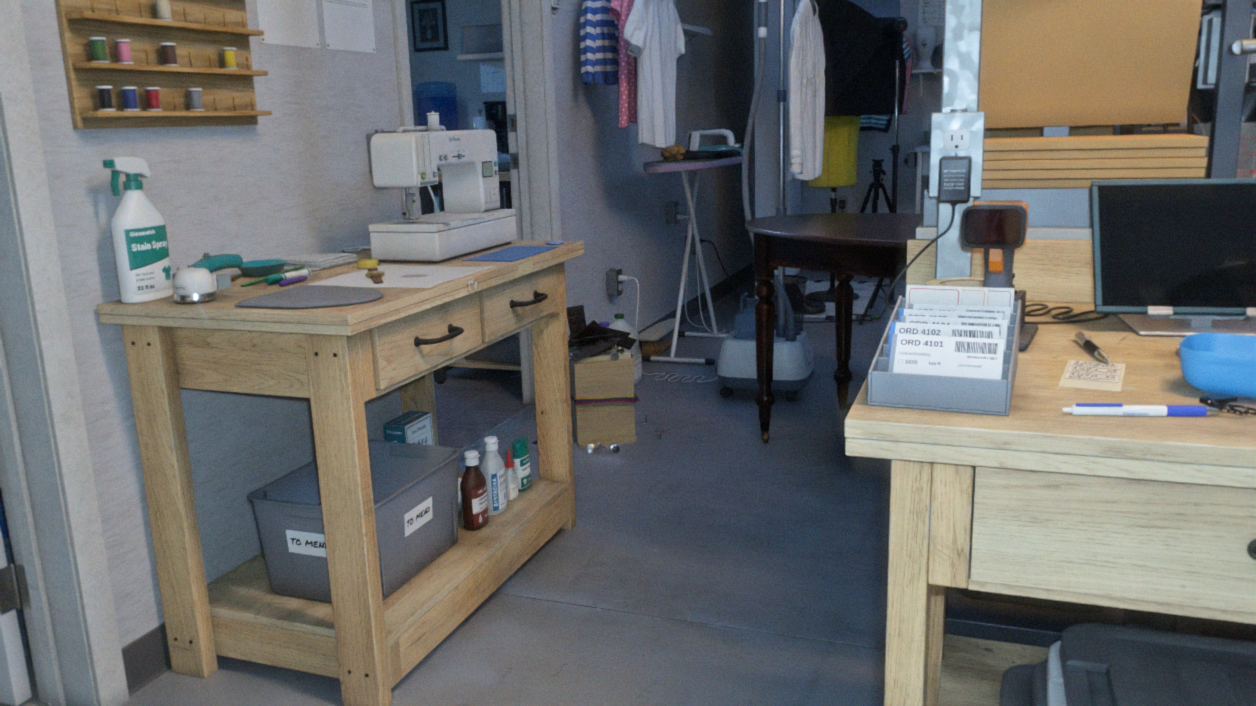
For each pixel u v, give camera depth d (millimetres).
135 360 1906
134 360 1907
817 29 3747
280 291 1877
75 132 1810
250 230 2250
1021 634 1694
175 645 2039
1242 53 1490
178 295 1823
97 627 1890
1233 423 885
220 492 2199
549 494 2600
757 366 3370
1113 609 1743
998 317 1040
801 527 2687
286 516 2011
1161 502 883
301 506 1979
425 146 2242
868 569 2425
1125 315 1332
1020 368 1099
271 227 2315
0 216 1715
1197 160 1440
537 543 2514
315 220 2464
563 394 2636
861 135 7070
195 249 2097
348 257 2306
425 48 6752
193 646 2022
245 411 2262
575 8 3892
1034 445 881
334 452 1788
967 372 961
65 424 1803
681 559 2516
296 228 2398
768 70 5554
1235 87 1537
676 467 3185
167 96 1986
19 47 1680
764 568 2450
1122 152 1473
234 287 2009
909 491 970
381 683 1879
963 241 1176
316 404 1779
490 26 3901
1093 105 1626
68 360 1800
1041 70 1623
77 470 1831
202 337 1886
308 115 2420
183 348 1908
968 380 936
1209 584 884
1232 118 1547
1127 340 1213
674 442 3433
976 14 1373
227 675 2043
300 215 2409
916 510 971
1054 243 1449
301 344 1809
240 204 2216
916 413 947
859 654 2044
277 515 2019
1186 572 888
